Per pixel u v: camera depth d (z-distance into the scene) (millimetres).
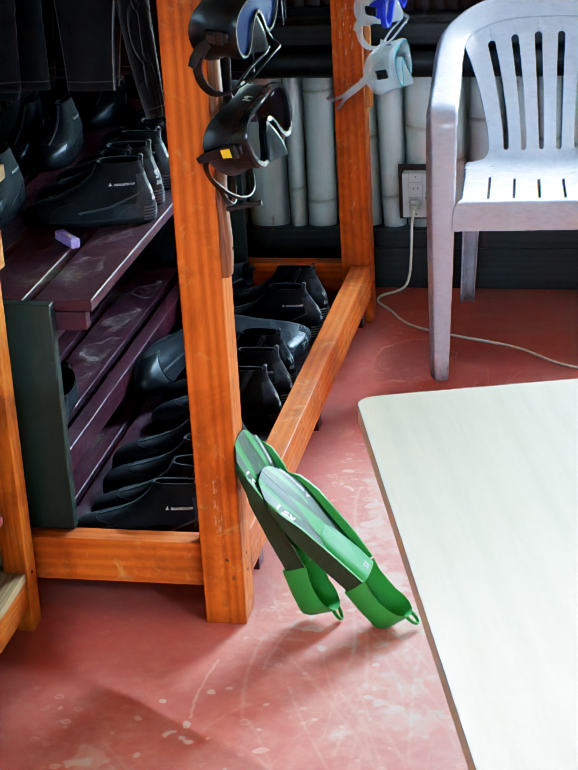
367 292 4521
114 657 3144
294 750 2849
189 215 2937
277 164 4800
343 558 3119
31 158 3960
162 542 3205
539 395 2214
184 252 2965
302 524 3099
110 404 3769
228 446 3090
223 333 3008
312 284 4362
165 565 3222
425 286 4835
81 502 3526
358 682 3025
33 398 3178
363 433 2176
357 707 2954
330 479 3764
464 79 4623
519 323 4552
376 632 3174
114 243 3403
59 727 2947
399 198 4757
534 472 2012
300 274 4359
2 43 3096
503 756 1507
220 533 3160
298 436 3662
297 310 4252
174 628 3226
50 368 3148
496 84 4603
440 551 1851
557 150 4452
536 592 1761
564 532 1875
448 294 4160
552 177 4333
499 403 2198
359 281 4449
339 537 3151
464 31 4403
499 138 4462
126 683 3062
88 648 3177
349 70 4372
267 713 2952
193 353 3033
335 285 4611
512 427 2129
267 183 4817
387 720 2914
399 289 4768
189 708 2979
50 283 3206
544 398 2204
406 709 2941
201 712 2966
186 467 3362
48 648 3185
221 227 2937
